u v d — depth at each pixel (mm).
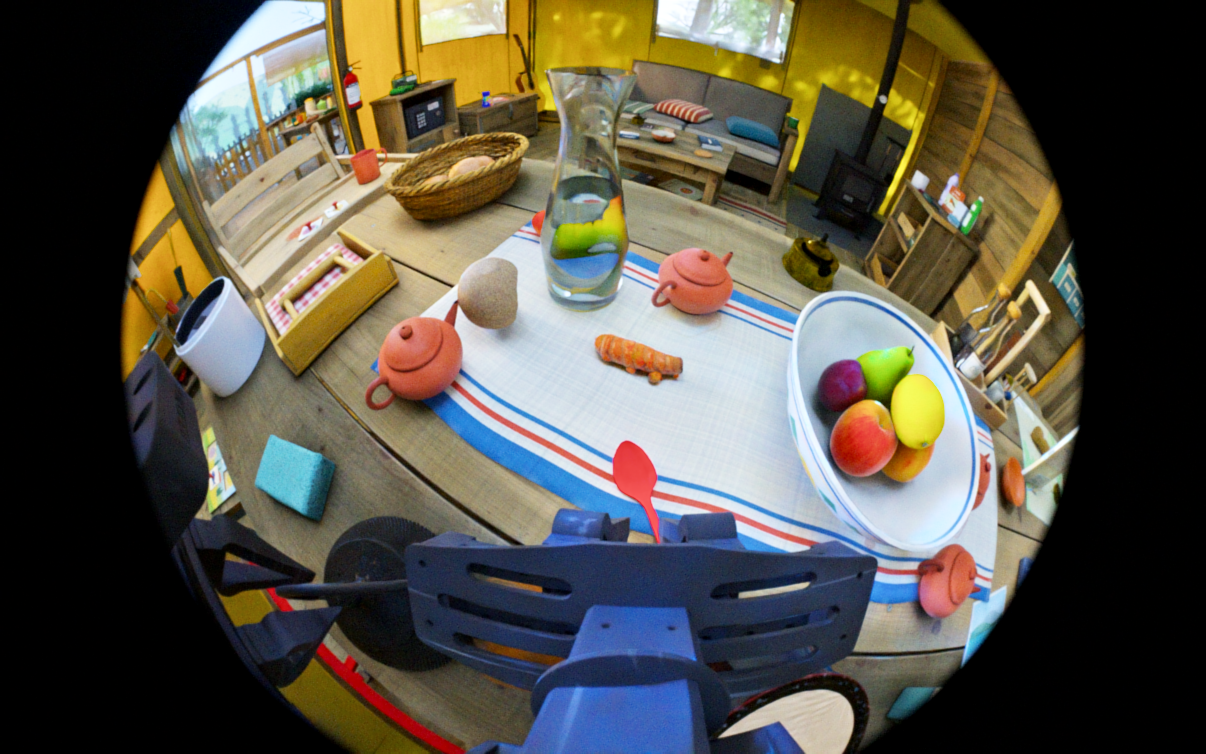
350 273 323
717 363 350
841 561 66
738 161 2172
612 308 390
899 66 1277
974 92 674
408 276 411
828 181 2094
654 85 2457
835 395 264
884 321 316
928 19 629
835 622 60
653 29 2164
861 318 325
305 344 292
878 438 217
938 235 1058
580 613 73
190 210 707
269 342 324
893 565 201
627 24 2210
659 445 291
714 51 2127
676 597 71
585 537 113
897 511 215
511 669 69
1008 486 198
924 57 1028
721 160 1577
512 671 68
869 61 1434
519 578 90
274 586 87
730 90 2211
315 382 298
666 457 284
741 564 71
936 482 217
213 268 1004
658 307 370
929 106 1311
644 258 451
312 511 199
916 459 209
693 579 72
